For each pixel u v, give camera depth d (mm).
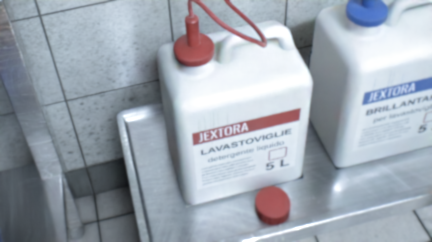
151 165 916
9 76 798
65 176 973
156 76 994
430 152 885
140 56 955
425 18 780
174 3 898
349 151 845
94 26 893
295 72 729
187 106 710
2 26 740
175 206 857
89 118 1026
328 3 970
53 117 1004
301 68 735
